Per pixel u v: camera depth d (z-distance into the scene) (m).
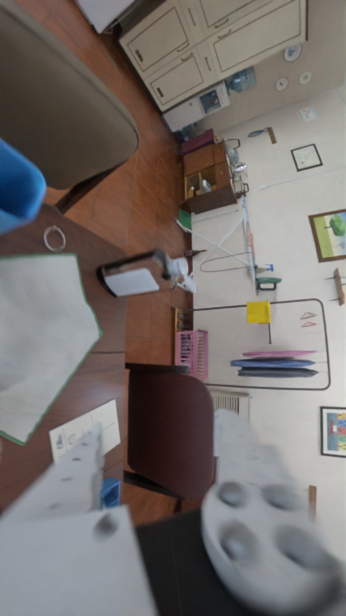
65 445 0.248
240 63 1.699
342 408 1.502
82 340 0.287
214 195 2.359
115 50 1.601
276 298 2.031
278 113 2.400
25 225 0.237
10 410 0.198
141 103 1.988
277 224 2.163
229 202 2.472
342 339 1.637
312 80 1.993
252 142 2.532
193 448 0.534
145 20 1.376
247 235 1.895
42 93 0.216
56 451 0.235
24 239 0.235
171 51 1.626
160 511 1.562
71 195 0.561
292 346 1.859
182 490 0.529
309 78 1.968
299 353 1.417
